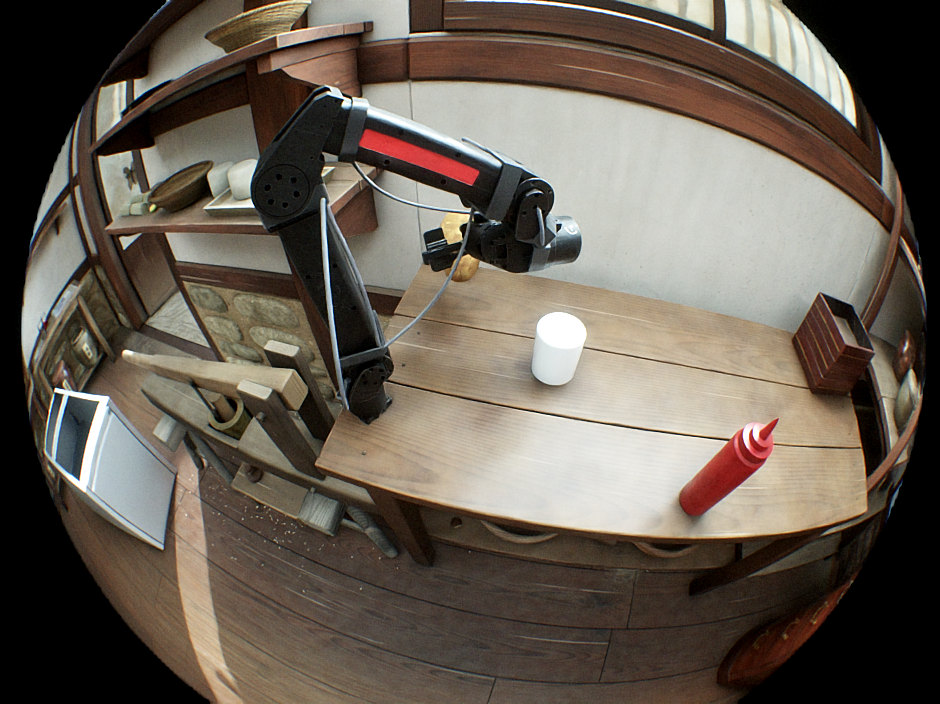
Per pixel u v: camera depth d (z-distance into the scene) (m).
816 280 0.638
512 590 1.015
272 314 1.182
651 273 0.788
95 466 0.679
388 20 0.523
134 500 0.856
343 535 1.130
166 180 0.686
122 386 1.482
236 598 0.888
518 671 0.807
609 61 0.496
